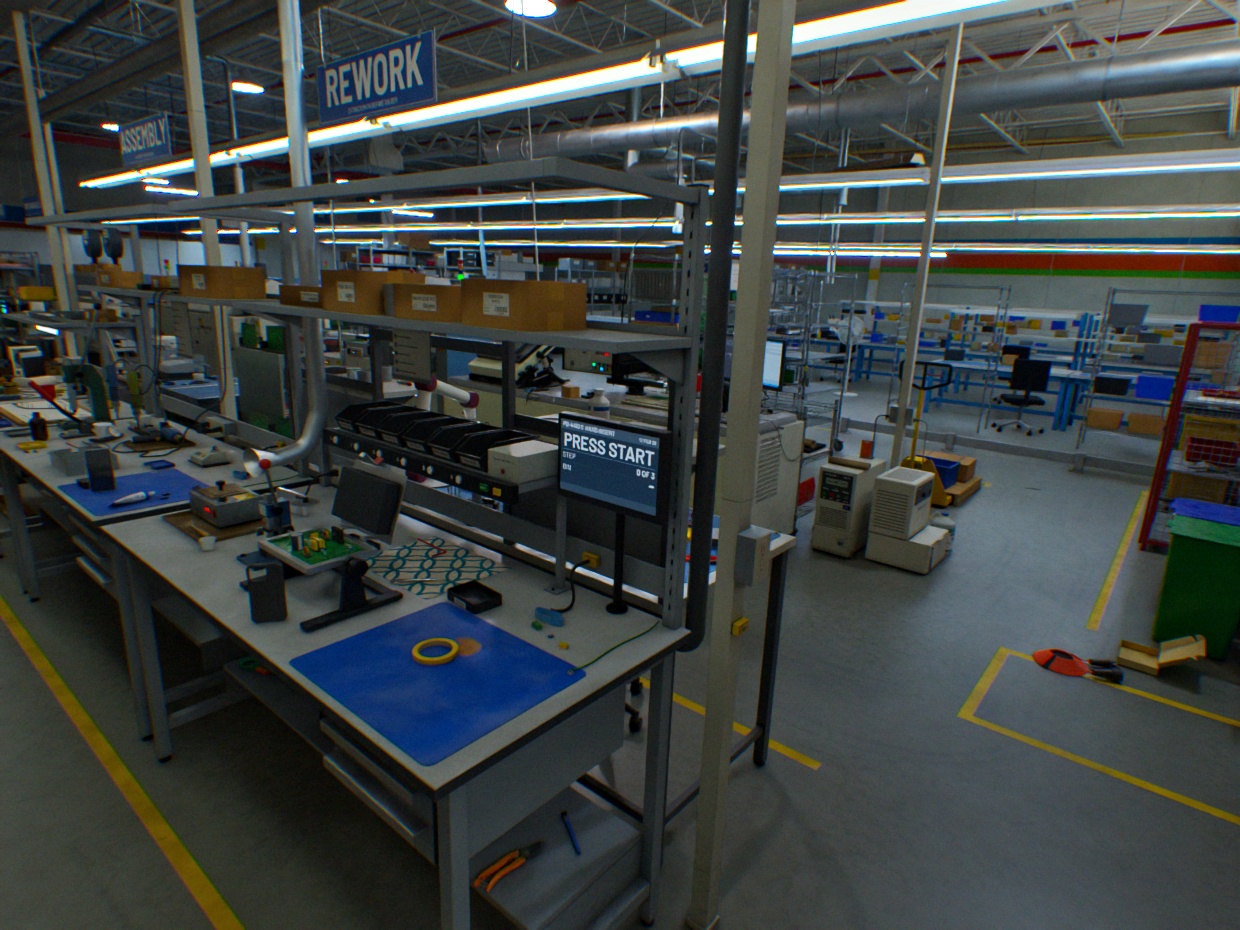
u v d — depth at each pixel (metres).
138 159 3.590
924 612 3.933
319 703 1.404
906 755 2.705
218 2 10.373
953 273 17.679
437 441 1.958
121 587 2.457
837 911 2.012
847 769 2.613
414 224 15.138
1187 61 5.634
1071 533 5.367
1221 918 2.038
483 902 1.997
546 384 5.393
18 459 3.008
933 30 10.392
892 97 7.027
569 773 1.581
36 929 1.865
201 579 1.918
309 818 2.280
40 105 6.007
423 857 2.144
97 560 2.473
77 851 2.117
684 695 3.046
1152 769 2.679
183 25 3.077
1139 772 2.659
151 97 16.381
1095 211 8.393
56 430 3.553
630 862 1.862
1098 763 2.702
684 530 1.680
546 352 5.348
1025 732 2.878
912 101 6.921
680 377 1.577
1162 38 10.207
